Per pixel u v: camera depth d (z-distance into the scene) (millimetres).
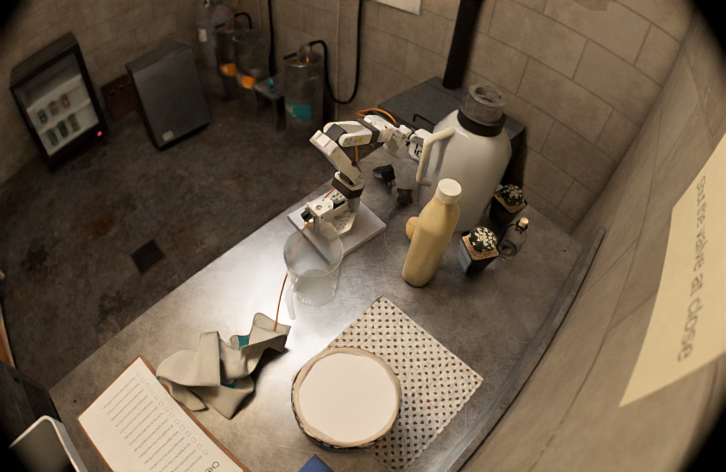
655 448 123
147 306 1589
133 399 542
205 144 2313
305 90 1986
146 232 1854
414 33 1596
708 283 172
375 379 474
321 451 534
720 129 253
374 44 1817
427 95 1510
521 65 1311
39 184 2043
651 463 116
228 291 707
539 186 1599
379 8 1634
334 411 442
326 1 1838
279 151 2290
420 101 1475
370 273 753
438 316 701
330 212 746
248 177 2139
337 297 716
